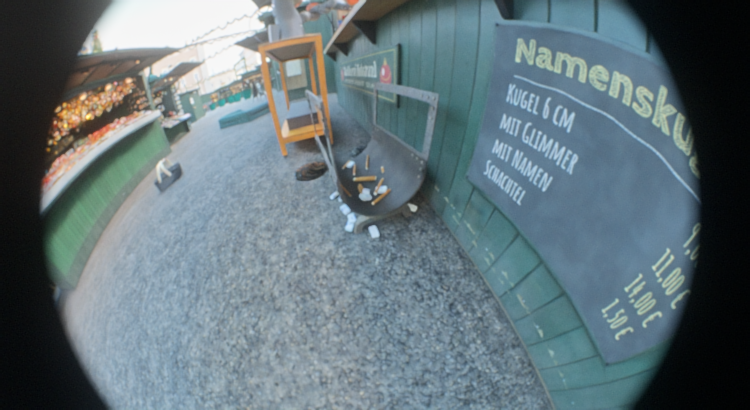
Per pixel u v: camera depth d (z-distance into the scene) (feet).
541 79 0.575
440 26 1.152
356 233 2.192
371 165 2.847
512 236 1.215
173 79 7.386
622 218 0.298
